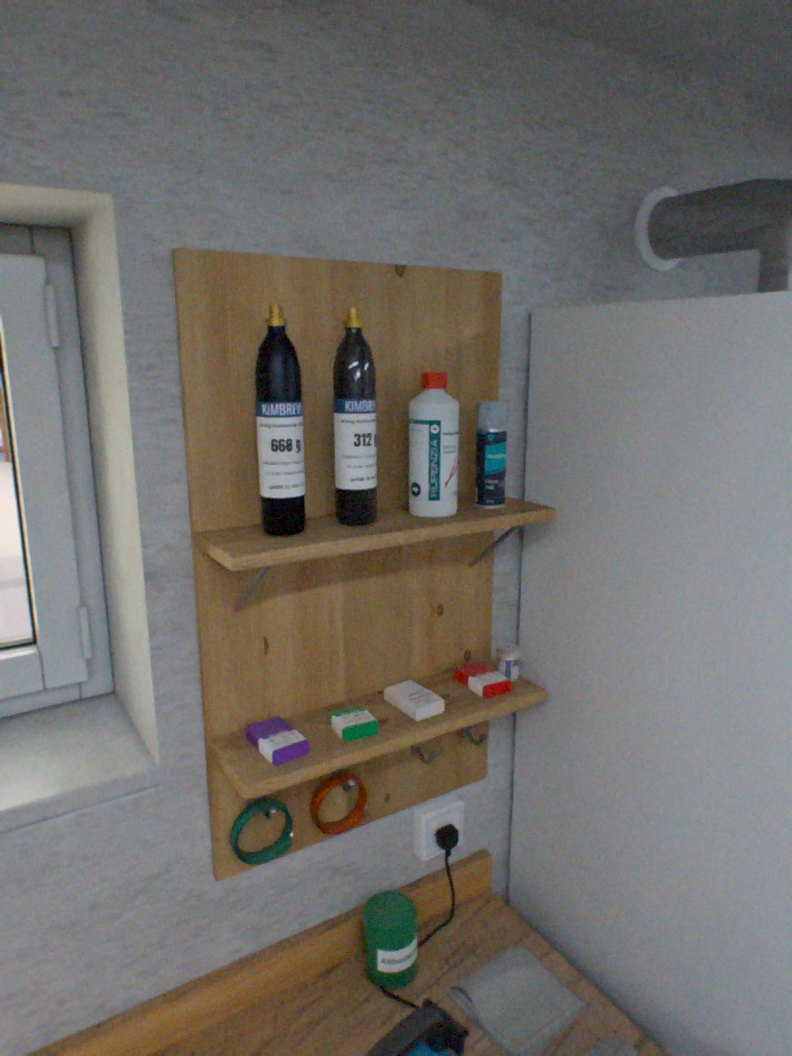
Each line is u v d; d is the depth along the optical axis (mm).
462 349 1065
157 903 989
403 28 939
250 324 890
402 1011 1069
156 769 955
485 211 1060
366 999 1089
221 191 857
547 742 1214
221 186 856
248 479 926
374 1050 883
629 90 1162
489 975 1097
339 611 1038
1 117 730
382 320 986
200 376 869
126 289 822
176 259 830
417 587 1104
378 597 1069
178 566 916
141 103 795
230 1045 1016
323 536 879
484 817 1304
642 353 960
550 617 1171
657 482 965
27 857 884
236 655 964
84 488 1078
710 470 896
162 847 977
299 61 877
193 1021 1027
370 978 1118
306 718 1019
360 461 900
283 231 906
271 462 846
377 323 982
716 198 1122
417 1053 945
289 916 1113
